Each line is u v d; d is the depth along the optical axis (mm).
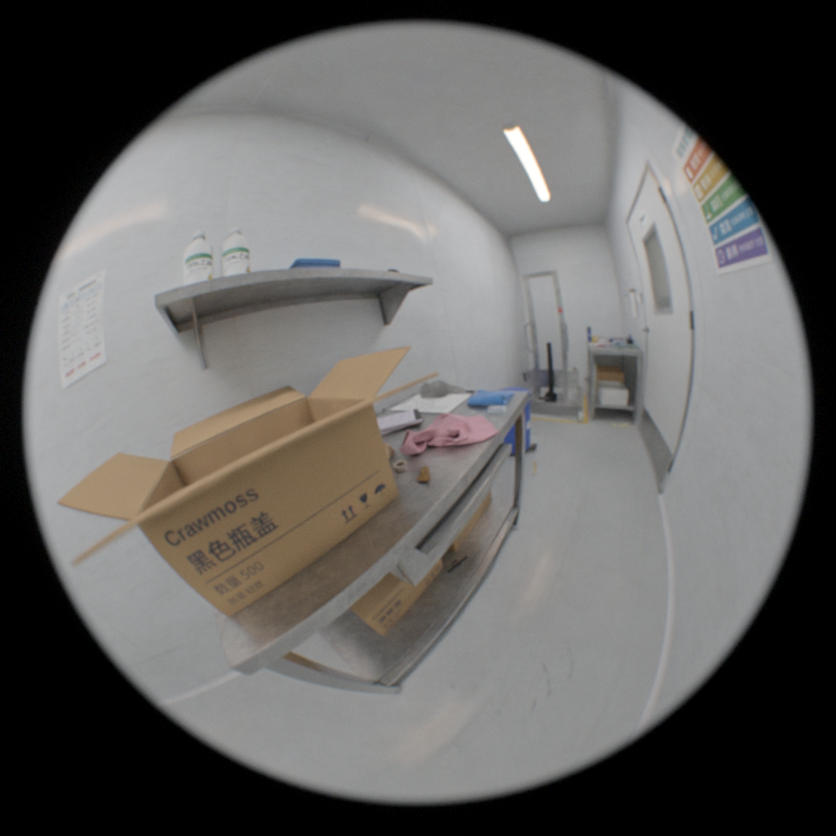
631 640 244
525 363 2904
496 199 1477
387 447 548
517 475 944
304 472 261
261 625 148
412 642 472
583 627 426
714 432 348
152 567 219
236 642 110
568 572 705
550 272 1763
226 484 181
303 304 647
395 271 668
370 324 880
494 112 376
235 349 498
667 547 496
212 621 322
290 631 151
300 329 655
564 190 1097
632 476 1062
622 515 843
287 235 536
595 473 1252
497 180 1146
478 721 195
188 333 373
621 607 408
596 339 2162
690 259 303
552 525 1004
